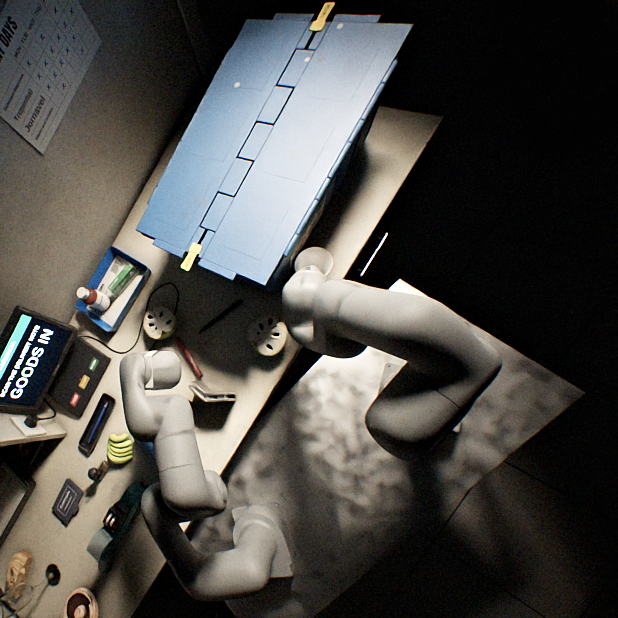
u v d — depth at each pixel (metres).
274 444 0.911
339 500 0.826
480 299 1.401
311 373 0.900
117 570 0.965
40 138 0.808
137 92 0.957
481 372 0.398
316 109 0.678
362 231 0.831
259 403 0.870
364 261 1.551
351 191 0.858
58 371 1.109
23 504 1.133
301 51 0.713
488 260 1.410
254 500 0.910
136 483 0.947
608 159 1.302
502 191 1.428
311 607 0.816
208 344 0.957
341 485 0.830
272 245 0.672
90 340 1.143
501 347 0.743
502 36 1.519
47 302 1.086
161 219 0.798
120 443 1.011
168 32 0.939
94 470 0.979
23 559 1.079
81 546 1.029
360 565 0.788
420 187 1.562
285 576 0.850
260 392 0.874
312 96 0.686
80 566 1.019
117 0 0.791
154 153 1.126
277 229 0.673
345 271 0.833
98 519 1.018
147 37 0.897
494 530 1.271
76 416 1.117
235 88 0.769
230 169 0.740
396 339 0.400
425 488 0.759
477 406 0.744
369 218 0.829
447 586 1.302
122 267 1.130
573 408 1.233
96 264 1.174
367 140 0.861
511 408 0.720
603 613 1.112
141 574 0.932
